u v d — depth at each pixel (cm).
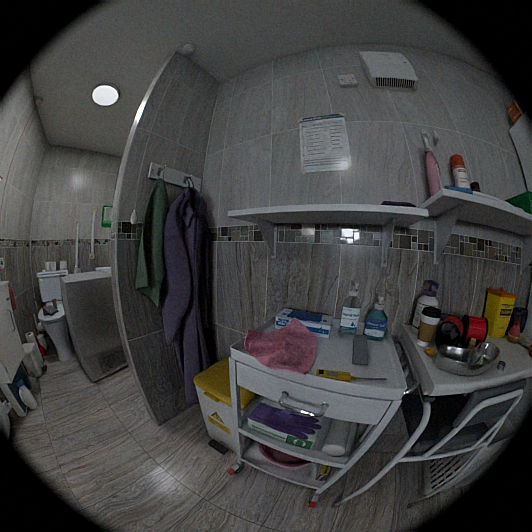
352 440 33.8
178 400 82.0
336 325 58.7
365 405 23.5
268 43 47.7
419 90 28.1
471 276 31.2
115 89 55.8
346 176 55.4
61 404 37.3
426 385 19.7
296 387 31.3
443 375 18.0
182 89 62.3
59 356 74.3
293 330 54.7
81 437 27.1
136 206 61.3
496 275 22.8
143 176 61.2
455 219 26.6
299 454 30.9
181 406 83.4
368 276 54.5
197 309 77.6
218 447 57.6
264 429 41.1
